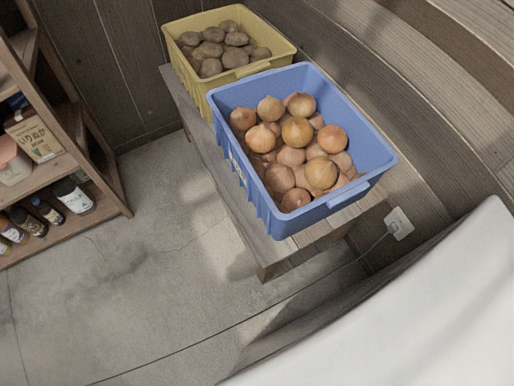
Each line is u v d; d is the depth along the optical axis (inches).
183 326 39.62
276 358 10.27
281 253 27.39
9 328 36.78
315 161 25.07
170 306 41.14
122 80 42.62
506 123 14.68
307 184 27.76
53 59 31.74
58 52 32.90
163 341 38.32
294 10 31.87
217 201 50.42
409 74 21.35
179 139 57.56
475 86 15.95
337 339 10.38
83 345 37.02
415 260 13.28
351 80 28.90
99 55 36.90
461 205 21.32
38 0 25.49
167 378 35.43
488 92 15.14
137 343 37.93
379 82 25.19
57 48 32.18
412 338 10.16
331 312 16.38
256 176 23.06
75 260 44.32
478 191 19.06
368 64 25.40
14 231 38.13
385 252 35.81
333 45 28.80
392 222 30.05
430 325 10.37
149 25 37.35
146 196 50.91
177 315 40.46
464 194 20.62
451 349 9.69
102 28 33.82
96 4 30.55
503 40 12.38
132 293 41.95
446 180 22.13
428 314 10.63
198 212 49.34
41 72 33.27
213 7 39.97
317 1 27.32
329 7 26.19
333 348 10.20
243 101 31.03
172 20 38.56
